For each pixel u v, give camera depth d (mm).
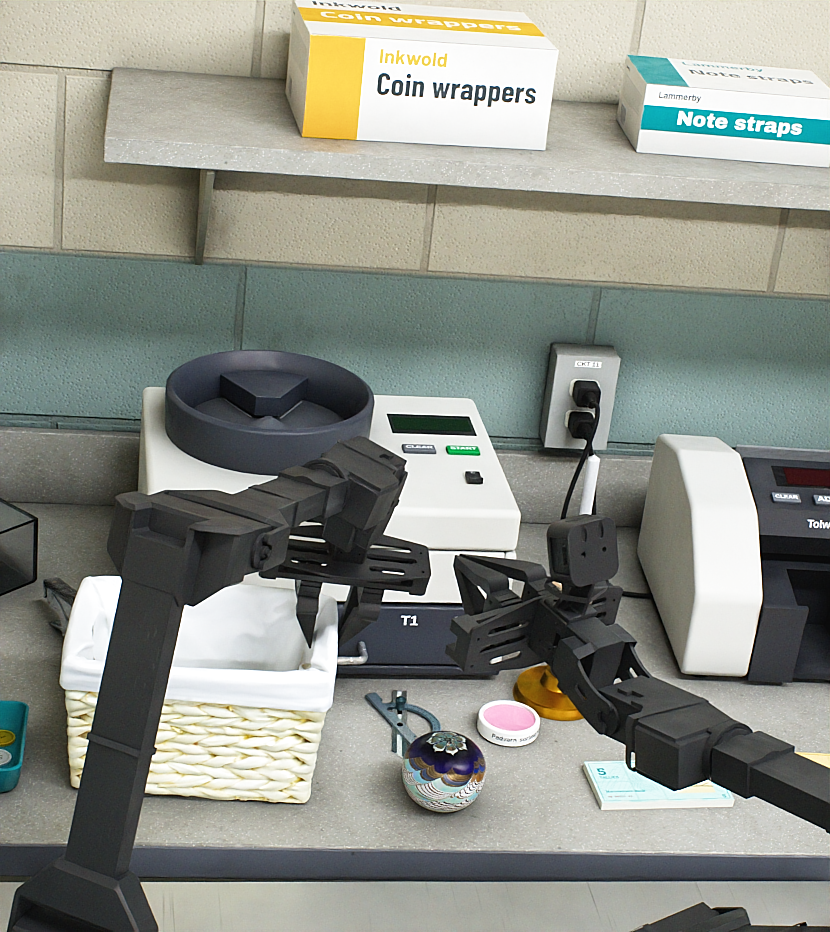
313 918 1608
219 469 1890
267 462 1882
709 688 1993
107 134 1786
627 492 2289
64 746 1778
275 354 2050
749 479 2042
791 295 2218
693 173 1876
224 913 1602
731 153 1931
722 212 2164
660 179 1860
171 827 1685
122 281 2117
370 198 2108
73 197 2069
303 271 2136
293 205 2102
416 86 1842
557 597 1454
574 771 1829
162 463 1888
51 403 2171
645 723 1339
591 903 1666
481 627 1432
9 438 2166
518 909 1648
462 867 1706
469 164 1831
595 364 2183
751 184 1873
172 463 1891
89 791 1329
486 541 1882
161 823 1688
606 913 1656
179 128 1829
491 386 2225
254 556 1337
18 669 1887
